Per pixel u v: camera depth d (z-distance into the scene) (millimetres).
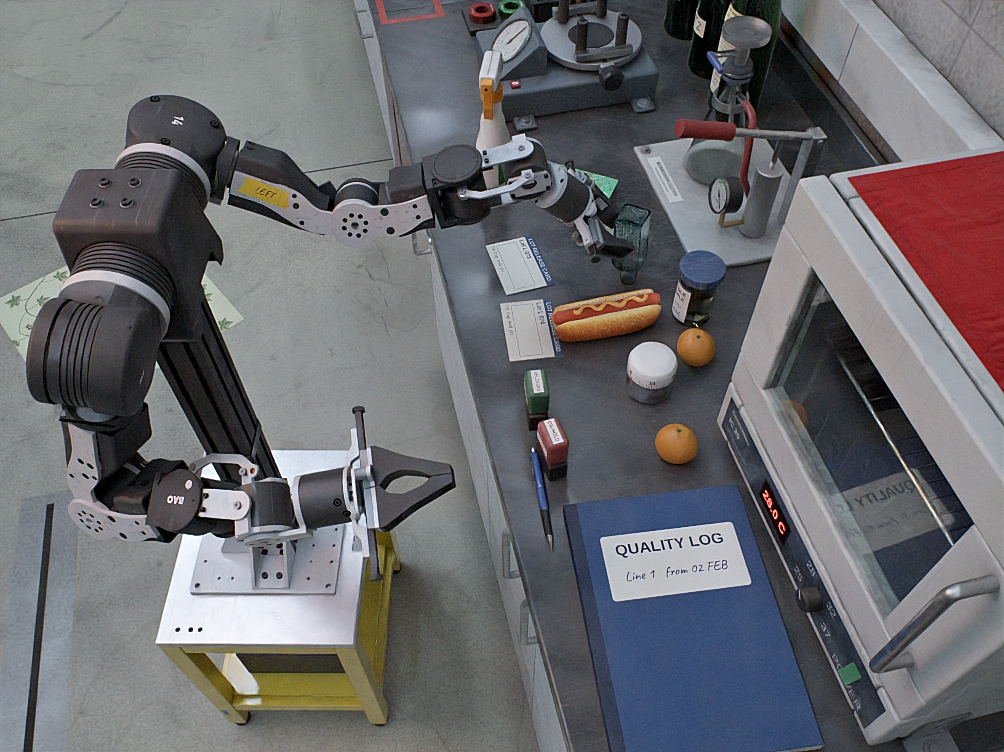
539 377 1042
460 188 1021
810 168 1194
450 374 2008
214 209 2666
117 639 1845
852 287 711
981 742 854
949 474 632
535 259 1261
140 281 825
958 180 758
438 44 1606
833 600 853
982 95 1087
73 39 3247
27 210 2672
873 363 703
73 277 812
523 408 1103
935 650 694
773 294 853
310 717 1744
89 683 1789
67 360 765
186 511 857
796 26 1384
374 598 1739
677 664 887
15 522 2017
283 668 1626
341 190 1061
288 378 2266
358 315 2397
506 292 1222
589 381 1128
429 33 1628
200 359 1015
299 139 2871
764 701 864
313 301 2431
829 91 1406
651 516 990
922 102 1123
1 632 1857
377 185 1082
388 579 1778
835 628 859
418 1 1697
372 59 2708
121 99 3015
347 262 2522
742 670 883
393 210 1021
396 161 2579
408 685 1781
